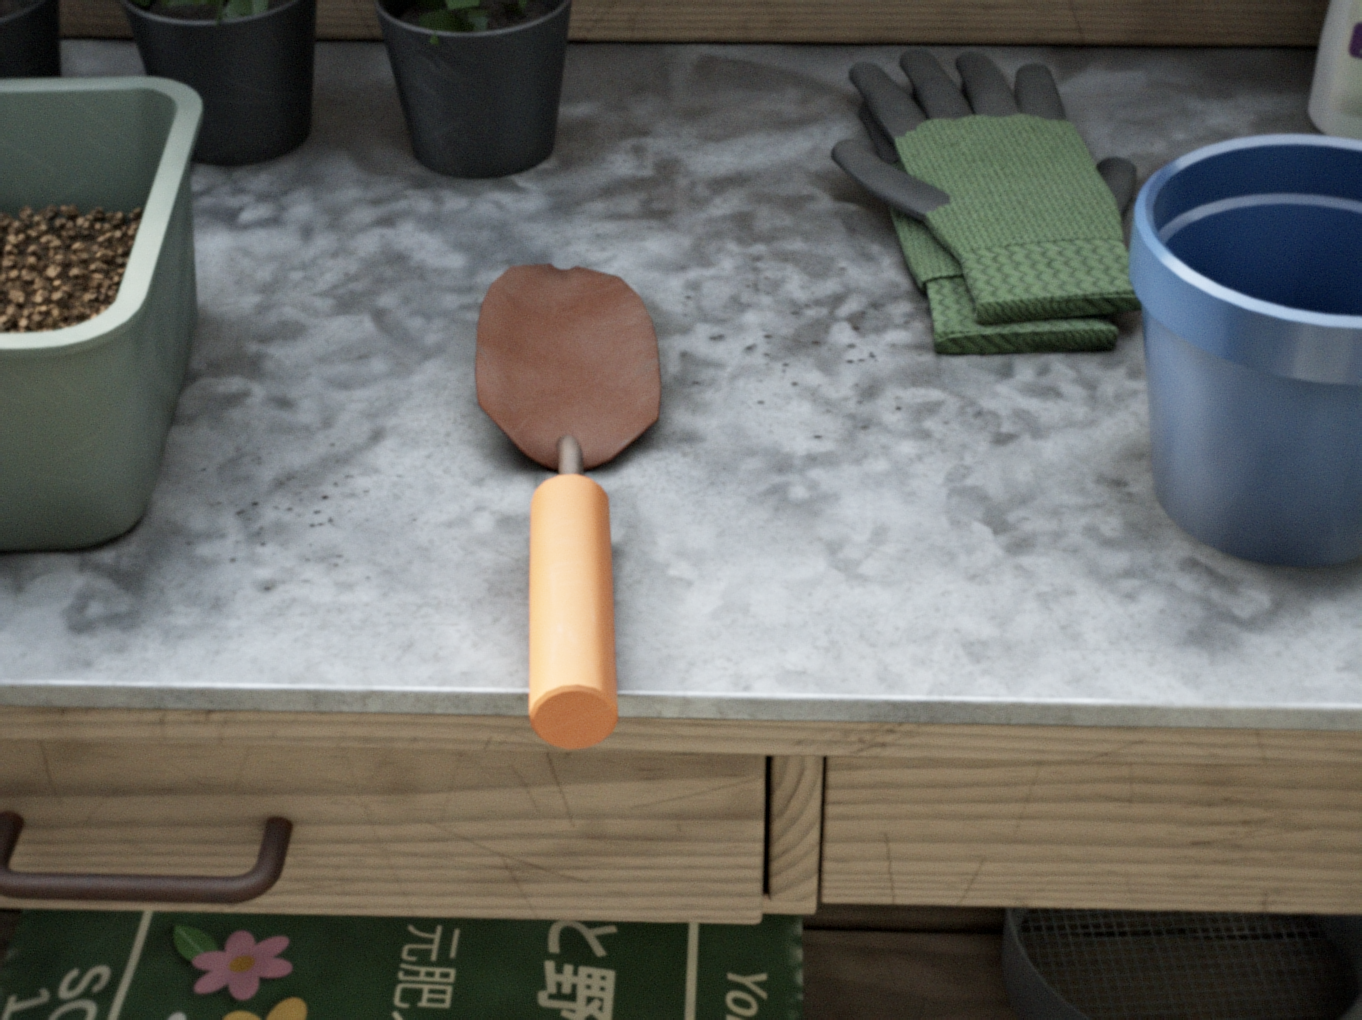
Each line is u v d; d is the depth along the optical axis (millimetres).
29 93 893
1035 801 808
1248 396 750
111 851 824
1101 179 991
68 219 912
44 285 862
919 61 1082
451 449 863
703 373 904
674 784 792
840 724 755
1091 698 745
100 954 1303
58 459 781
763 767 787
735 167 1042
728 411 882
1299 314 718
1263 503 780
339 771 794
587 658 722
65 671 761
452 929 1287
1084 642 768
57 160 909
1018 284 916
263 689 754
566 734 722
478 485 844
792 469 850
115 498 803
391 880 828
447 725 762
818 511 829
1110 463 851
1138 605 783
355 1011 1236
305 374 906
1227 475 780
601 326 924
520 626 778
